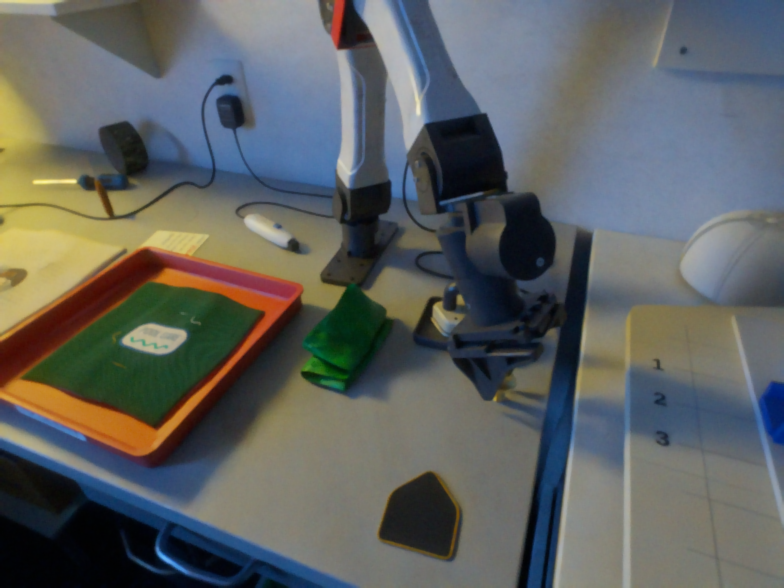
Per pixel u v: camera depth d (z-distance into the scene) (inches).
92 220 37.23
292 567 17.47
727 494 15.83
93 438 19.76
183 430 20.82
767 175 29.20
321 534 17.78
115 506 25.99
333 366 23.54
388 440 20.92
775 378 19.28
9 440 21.38
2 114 51.05
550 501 48.33
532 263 15.86
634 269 30.55
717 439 17.48
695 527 15.00
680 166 30.63
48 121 49.13
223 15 35.86
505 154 34.21
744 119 28.02
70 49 42.84
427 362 24.55
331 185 41.10
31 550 52.75
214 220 36.81
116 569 51.00
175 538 53.44
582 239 35.77
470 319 20.52
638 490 16.00
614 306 27.72
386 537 17.57
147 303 28.50
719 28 25.73
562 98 30.83
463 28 30.58
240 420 21.94
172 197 40.07
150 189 41.38
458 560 16.95
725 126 28.55
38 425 21.96
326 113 37.41
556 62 29.80
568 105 30.94
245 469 19.96
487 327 19.13
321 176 40.94
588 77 29.64
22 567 51.36
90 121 47.01
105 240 34.81
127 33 37.30
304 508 18.58
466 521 18.04
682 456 16.97
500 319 18.87
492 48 30.64
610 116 30.44
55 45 43.19
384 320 26.75
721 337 21.65
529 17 28.96
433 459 20.14
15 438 21.43
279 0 33.74
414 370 24.13
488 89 32.13
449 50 31.62
